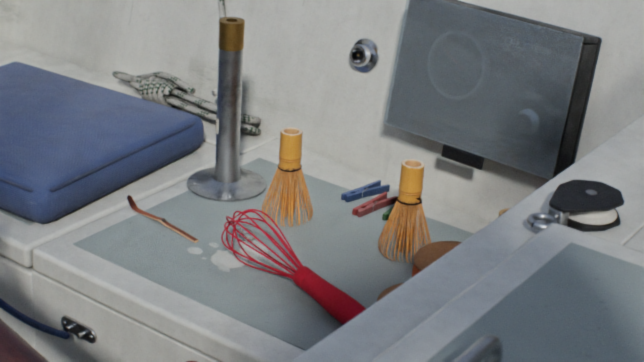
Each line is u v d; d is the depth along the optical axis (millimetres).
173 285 1266
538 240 834
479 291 760
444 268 886
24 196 1363
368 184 1524
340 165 1599
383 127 1558
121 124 1543
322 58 1612
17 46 1983
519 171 1434
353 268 1329
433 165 1513
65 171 1400
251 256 1338
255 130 1656
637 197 1032
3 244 1348
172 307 1225
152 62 1814
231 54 1427
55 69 1886
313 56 1621
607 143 1148
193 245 1354
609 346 704
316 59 1619
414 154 1530
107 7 1857
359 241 1391
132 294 1245
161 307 1224
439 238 1412
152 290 1255
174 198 1467
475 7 1409
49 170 1398
